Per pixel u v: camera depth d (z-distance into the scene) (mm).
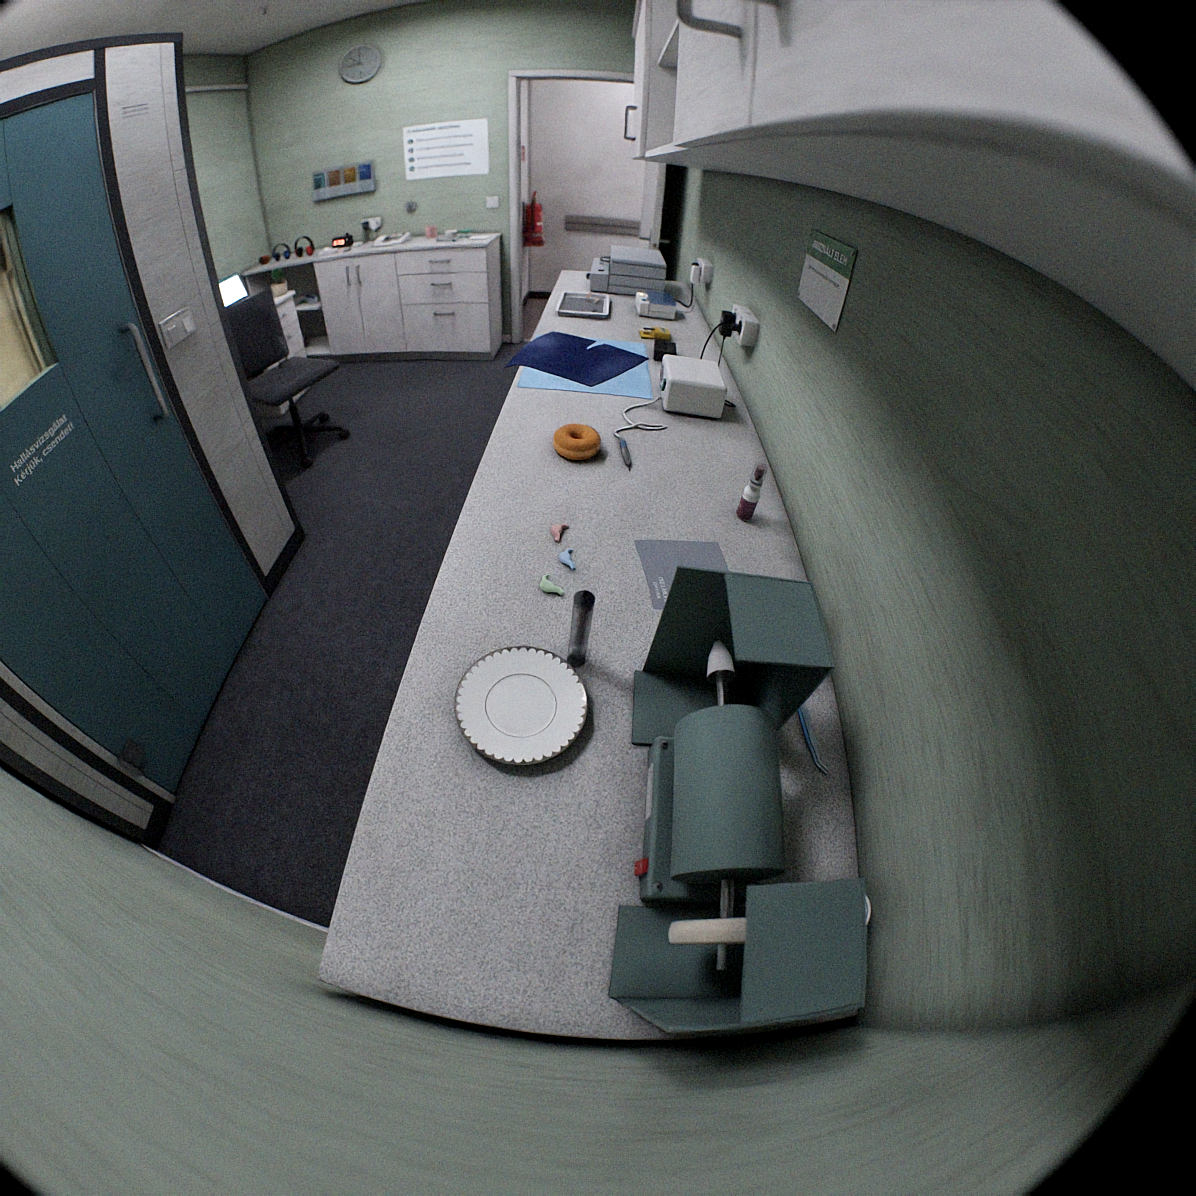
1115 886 91
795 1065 221
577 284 1809
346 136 2278
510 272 3073
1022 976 136
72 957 134
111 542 991
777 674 509
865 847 428
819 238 615
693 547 766
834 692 586
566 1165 104
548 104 2818
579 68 1846
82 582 898
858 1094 128
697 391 994
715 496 855
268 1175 52
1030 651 247
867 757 477
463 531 788
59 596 820
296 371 2249
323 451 2529
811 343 713
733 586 449
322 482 2336
